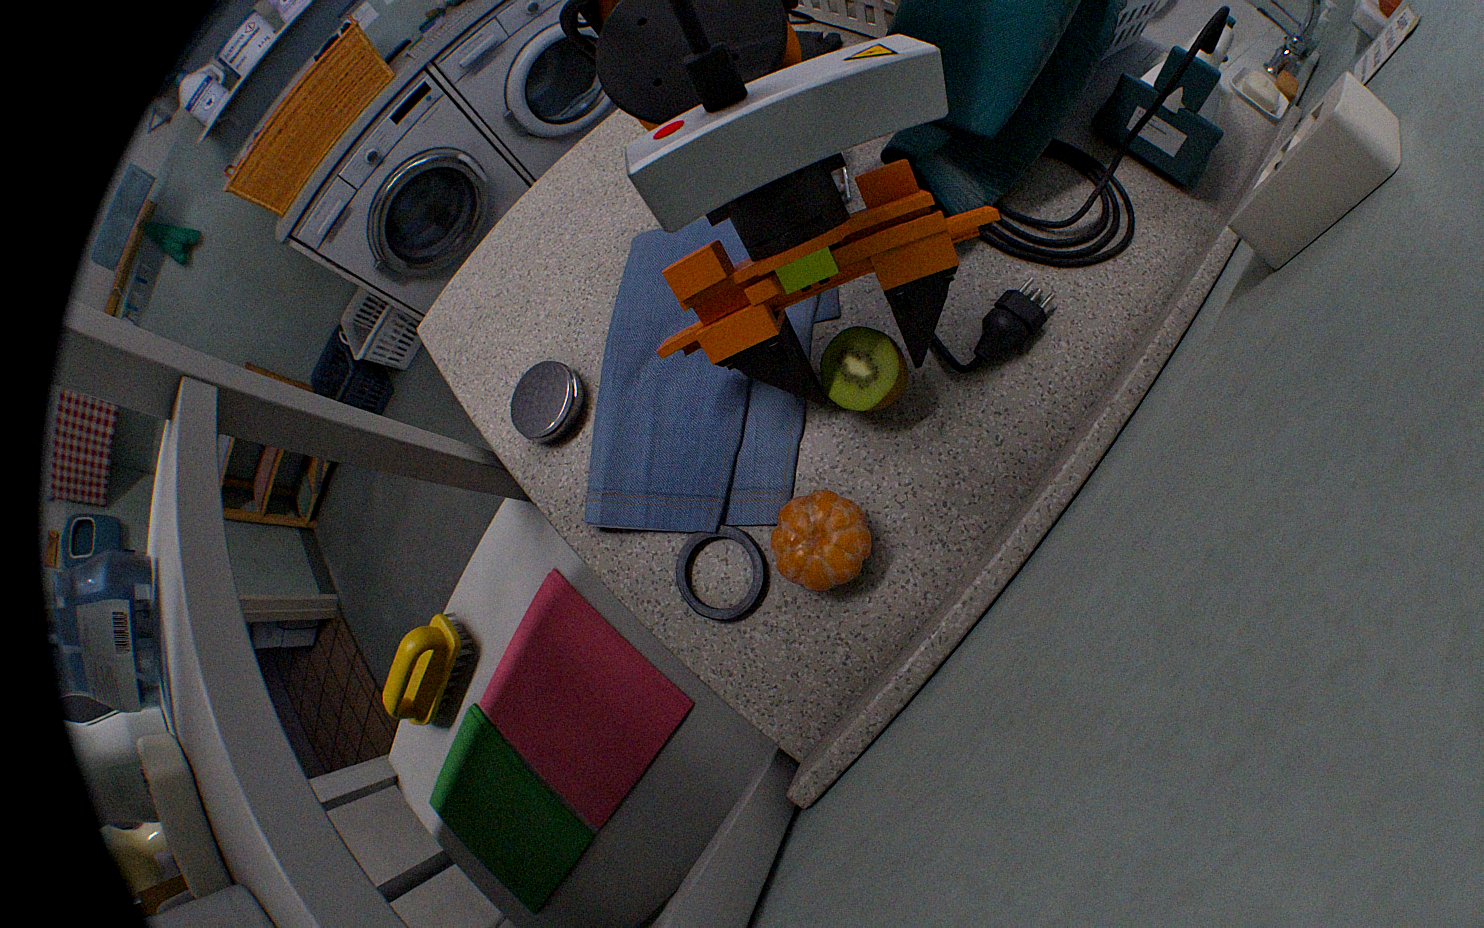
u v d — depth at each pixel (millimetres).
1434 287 53
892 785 177
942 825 118
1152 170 344
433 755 371
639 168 91
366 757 1133
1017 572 270
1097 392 322
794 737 301
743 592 310
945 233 217
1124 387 271
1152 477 175
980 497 315
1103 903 53
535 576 392
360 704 1158
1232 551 93
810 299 322
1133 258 333
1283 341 126
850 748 252
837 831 184
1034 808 90
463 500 1234
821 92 93
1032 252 330
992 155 312
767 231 203
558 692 374
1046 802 89
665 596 310
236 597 58
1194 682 76
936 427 320
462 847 359
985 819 103
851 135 108
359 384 1286
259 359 726
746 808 233
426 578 1210
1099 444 267
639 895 360
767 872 193
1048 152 339
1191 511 125
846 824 182
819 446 319
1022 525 264
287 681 1155
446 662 348
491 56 642
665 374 318
